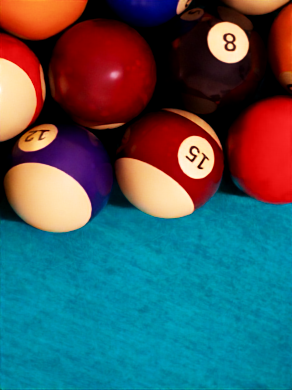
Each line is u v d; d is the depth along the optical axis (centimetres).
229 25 55.3
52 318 59.8
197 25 55.3
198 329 60.2
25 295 59.7
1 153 59.8
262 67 56.3
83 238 59.9
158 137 54.9
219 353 60.3
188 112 56.6
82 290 59.9
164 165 54.6
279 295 60.5
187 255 60.3
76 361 59.9
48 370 59.8
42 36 56.5
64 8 55.4
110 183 56.2
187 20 55.8
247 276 60.4
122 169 55.8
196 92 55.6
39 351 59.7
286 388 60.5
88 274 59.9
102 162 55.6
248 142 55.5
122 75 54.7
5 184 55.9
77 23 56.5
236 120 56.7
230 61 54.9
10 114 54.9
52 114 59.9
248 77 55.6
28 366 59.7
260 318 60.4
